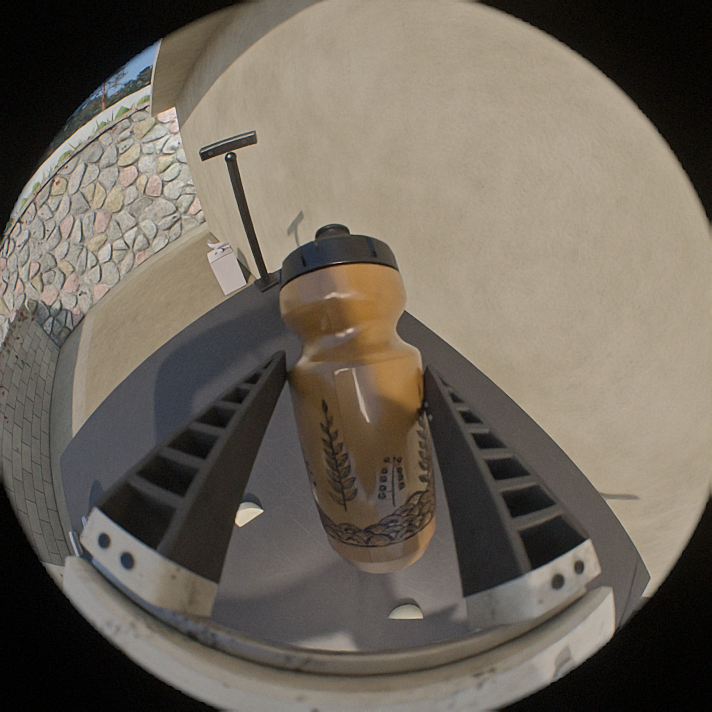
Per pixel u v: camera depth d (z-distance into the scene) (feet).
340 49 0.616
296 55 0.760
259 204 3.506
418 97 0.807
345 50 0.617
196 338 1.717
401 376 0.327
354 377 0.307
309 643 0.574
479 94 0.561
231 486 0.183
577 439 1.418
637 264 0.509
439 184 1.266
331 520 0.338
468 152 0.943
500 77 0.370
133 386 1.449
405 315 1.807
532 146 0.626
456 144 0.951
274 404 0.327
